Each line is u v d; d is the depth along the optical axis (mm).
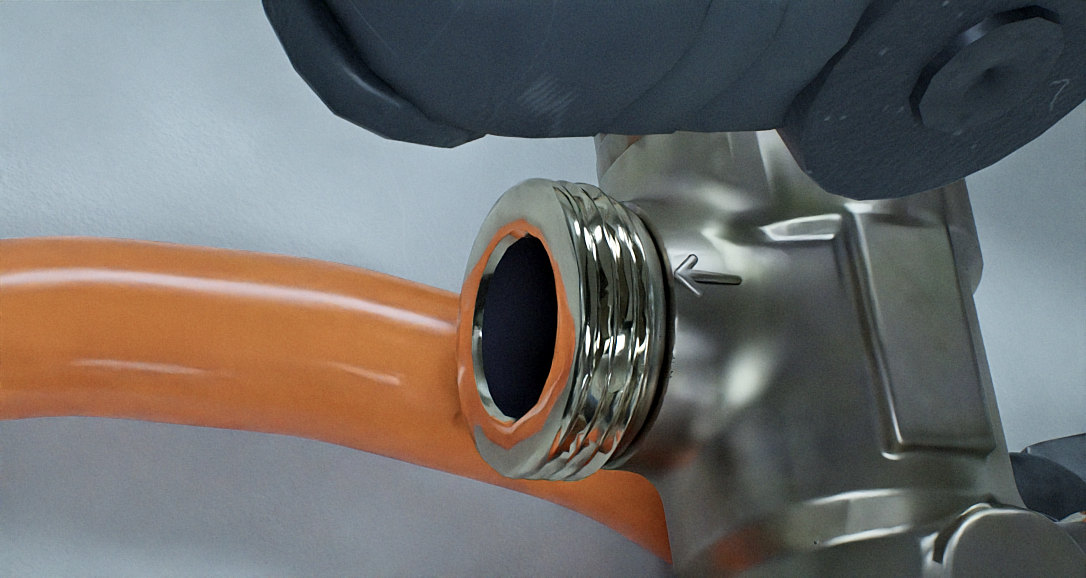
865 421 220
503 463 227
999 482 224
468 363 235
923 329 224
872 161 112
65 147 262
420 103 101
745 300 224
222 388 240
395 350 246
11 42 266
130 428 248
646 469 229
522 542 262
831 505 218
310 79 101
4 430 242
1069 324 314
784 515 219
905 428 218
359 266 271
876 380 221
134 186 264
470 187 283
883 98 108
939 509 220
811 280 226
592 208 222
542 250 233
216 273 242
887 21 104
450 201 281
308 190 273
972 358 225
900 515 219
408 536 256
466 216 281
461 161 285
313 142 277
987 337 307
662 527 255
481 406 232
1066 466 278
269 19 103
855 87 107
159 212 263
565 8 95
